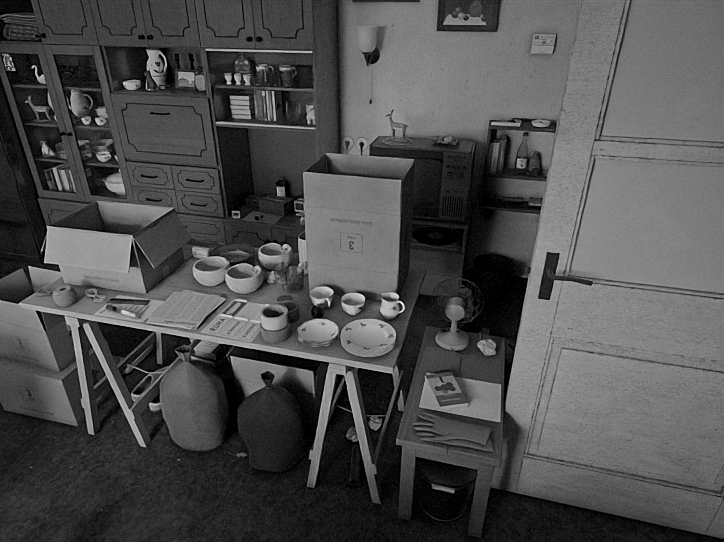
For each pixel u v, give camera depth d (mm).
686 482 1834
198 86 3143
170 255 2154
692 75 1265
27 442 2328
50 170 3757
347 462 2222
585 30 1267
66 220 2073
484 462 1696
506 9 2792
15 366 2360
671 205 1419
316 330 1763
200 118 3113
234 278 1971
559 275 1585
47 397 2360
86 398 2246
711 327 1531
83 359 2128
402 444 1761
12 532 1934
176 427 2176
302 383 2236
